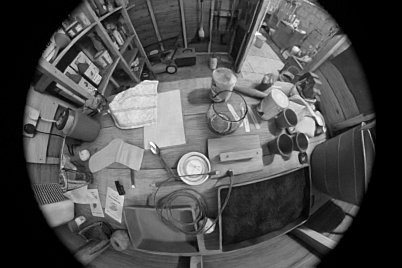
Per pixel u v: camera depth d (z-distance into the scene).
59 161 0.267
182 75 1.461
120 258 0.155
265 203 0.220
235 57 1.445
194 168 0.283
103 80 0.488
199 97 0.357
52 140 0.249
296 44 1.503
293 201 0.214
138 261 0.169
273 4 1.449
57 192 0.168
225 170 0.276
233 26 1.079
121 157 0.292
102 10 0.249
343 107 0.226
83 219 0.196
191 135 0.319
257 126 0.326
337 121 0.274
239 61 1.279
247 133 0.321
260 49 1.794
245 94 0.364
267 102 0.275
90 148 0.302
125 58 0.797
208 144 0.296
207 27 1.112
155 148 0.302
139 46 0.863
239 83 0.379
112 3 0.403
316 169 0.239
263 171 0.286
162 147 0.306
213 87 0.292
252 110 0.346
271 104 0.261
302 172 0.245
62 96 0.306
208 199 0.266
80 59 0.328
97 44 0.427
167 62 1.327
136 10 0.659
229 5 0.751
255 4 0.494
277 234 0.180
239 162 0.281
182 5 0.728
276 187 0.235
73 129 0.200
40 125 0.161
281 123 0.294
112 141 0.309
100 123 0.333
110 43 0.426
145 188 0.272
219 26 1.094
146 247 0.181
